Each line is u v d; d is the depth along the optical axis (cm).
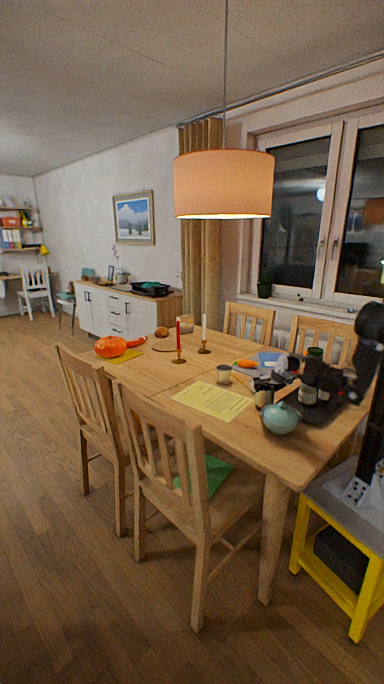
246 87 208.3
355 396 90.2
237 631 114.1
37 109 242.2
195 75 191.7
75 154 384.9
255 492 119.1
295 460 95.1
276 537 107.5
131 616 118.9
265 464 93.6
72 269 511.5
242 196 115.4
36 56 168.7
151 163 314.7
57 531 153.3
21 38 152.5
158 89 210.4
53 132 298.9
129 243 372.7
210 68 183.5
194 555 141.6
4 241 501.8
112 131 298.2
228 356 174.7
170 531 153.1
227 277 280.1
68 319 528.0
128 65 179.4
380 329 79.2
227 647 109.7
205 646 110.0
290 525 155.7
